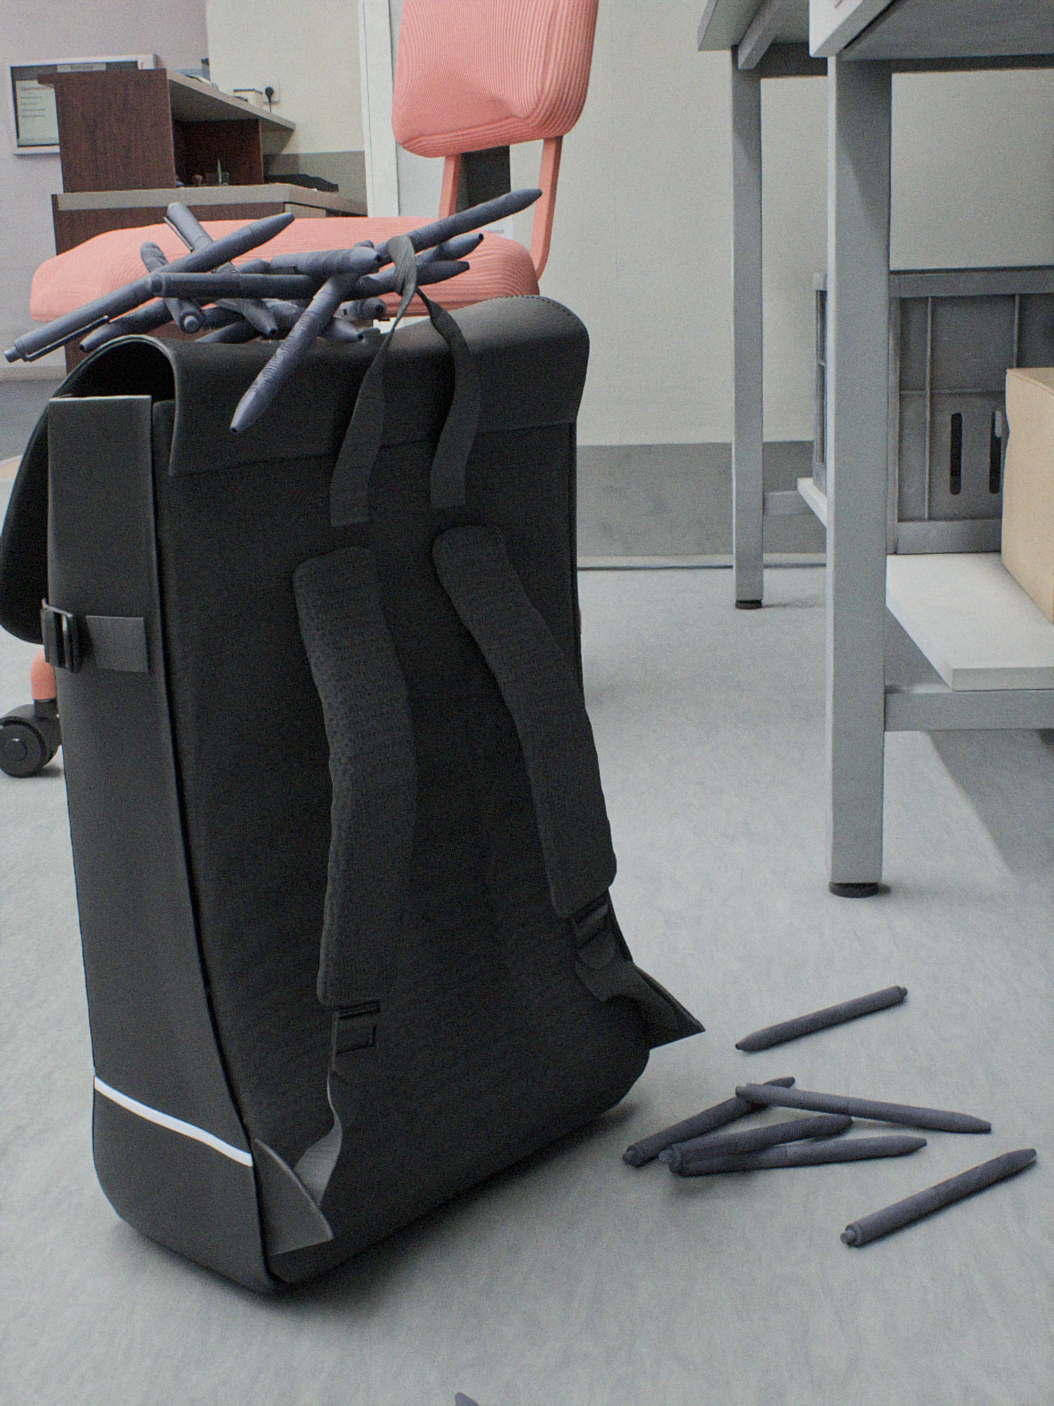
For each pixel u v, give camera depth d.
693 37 2.666
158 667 0.794
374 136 4.199
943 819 1.558
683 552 2.849
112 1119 0.894
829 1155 0.971
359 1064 0.842
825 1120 0.998
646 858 1.484
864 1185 0.950
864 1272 0.869
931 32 1.083
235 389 0.780
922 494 1.832
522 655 0.909
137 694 0.805
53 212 5.406
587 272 2.761
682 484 2.824
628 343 2.781
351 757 0.817
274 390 0.778
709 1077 1.083
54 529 0.790
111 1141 0.896
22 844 1.578
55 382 8.828
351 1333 0.834
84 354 5.503
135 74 5.421
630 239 2.744
